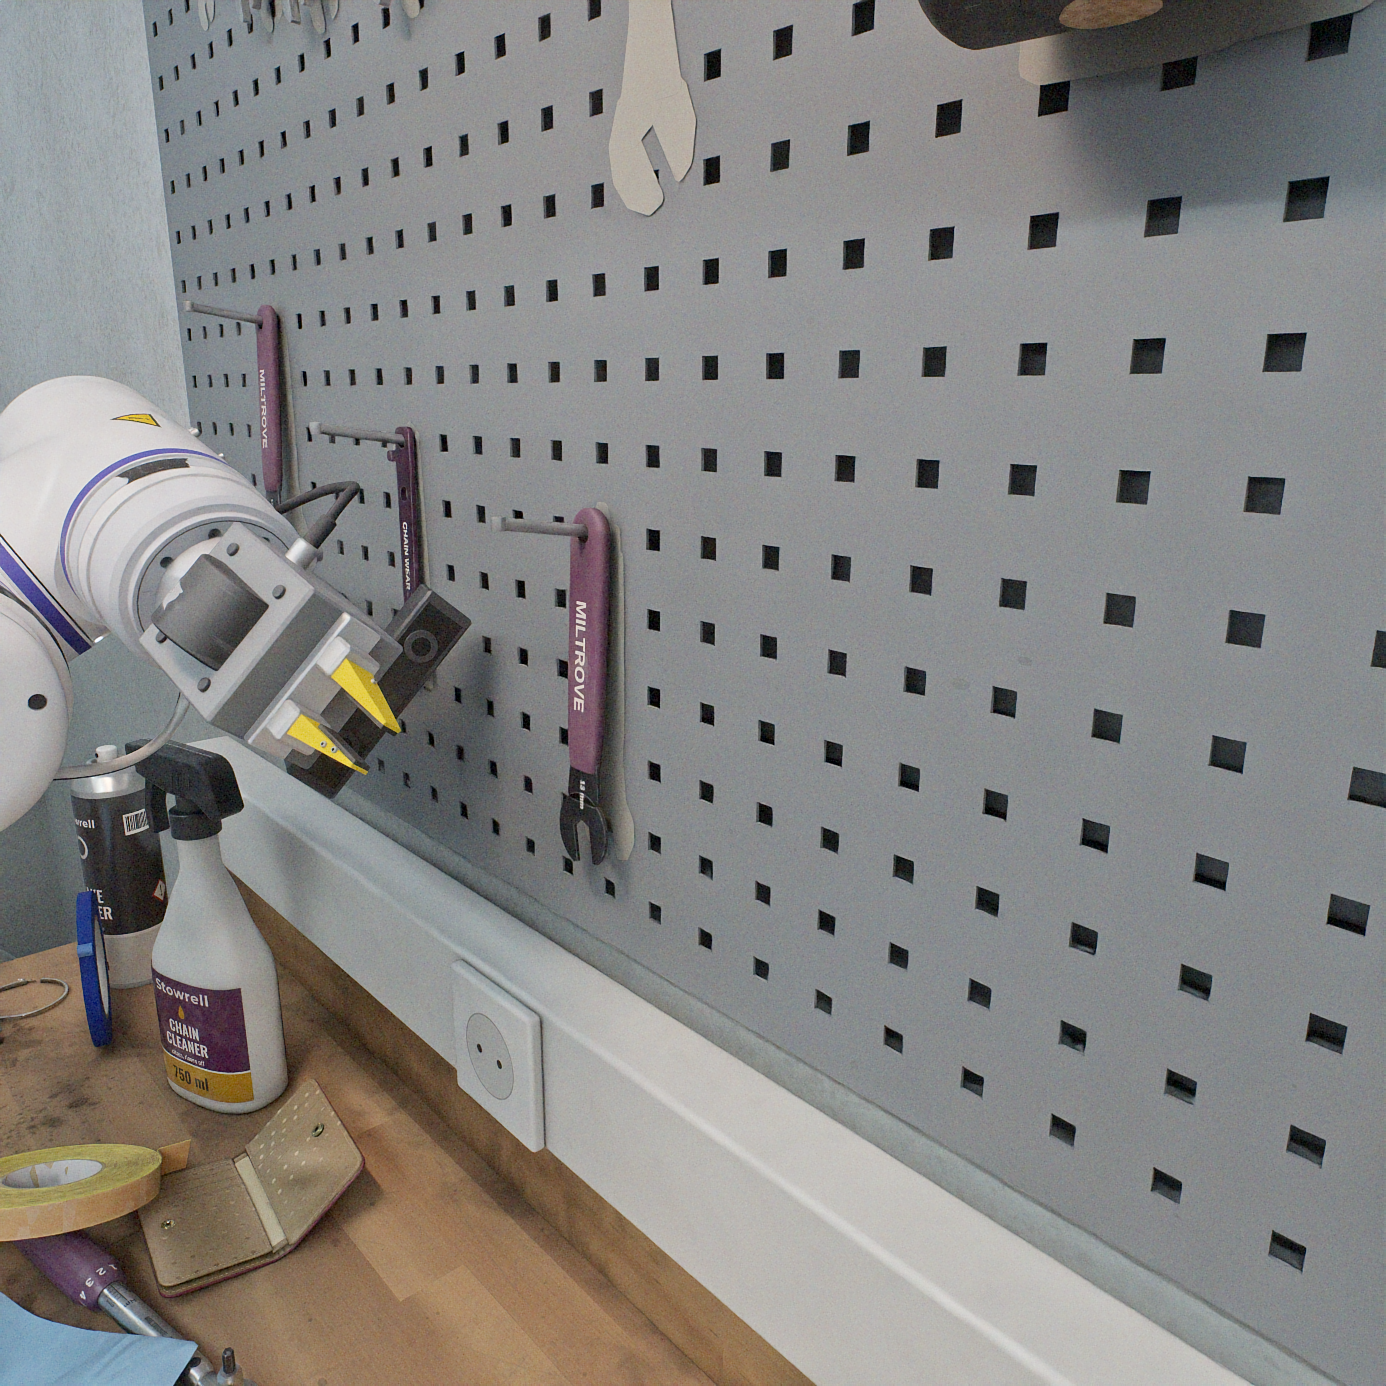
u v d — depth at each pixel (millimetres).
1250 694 311
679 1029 559
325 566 778
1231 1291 348
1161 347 329
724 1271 492
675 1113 499
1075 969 371
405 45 583
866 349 391
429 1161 739
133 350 1074
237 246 798
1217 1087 339
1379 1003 300
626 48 456
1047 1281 400
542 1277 642
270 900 882
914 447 383
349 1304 622
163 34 833
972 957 403
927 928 417
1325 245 278
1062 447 341
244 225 782
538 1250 662
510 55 516
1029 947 383
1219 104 291
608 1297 628
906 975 429
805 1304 452
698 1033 566
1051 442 344
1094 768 352
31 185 1250
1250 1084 331
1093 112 316
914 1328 406
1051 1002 380
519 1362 585
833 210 391
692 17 426
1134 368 336
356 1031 876
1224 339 300
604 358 503
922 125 359
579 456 530
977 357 358
